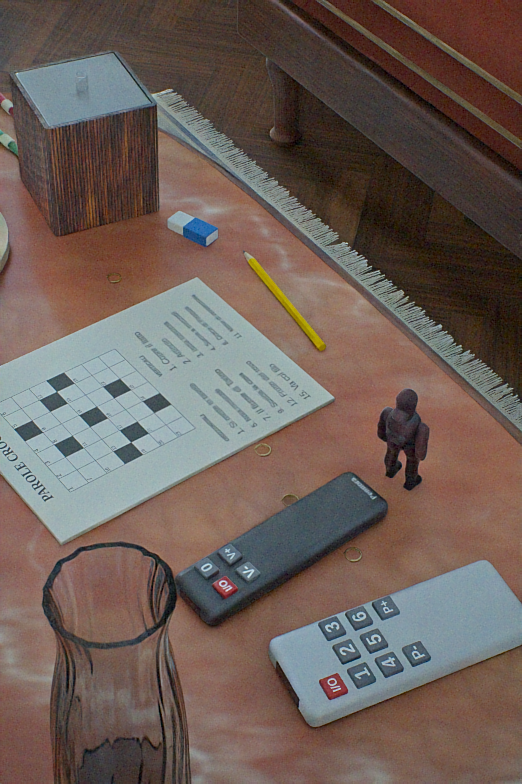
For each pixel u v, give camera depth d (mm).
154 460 1035
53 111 1178
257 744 866
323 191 2083
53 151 1174
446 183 1758
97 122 1174
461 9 1637
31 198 1277
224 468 1036
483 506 1016
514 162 1647
